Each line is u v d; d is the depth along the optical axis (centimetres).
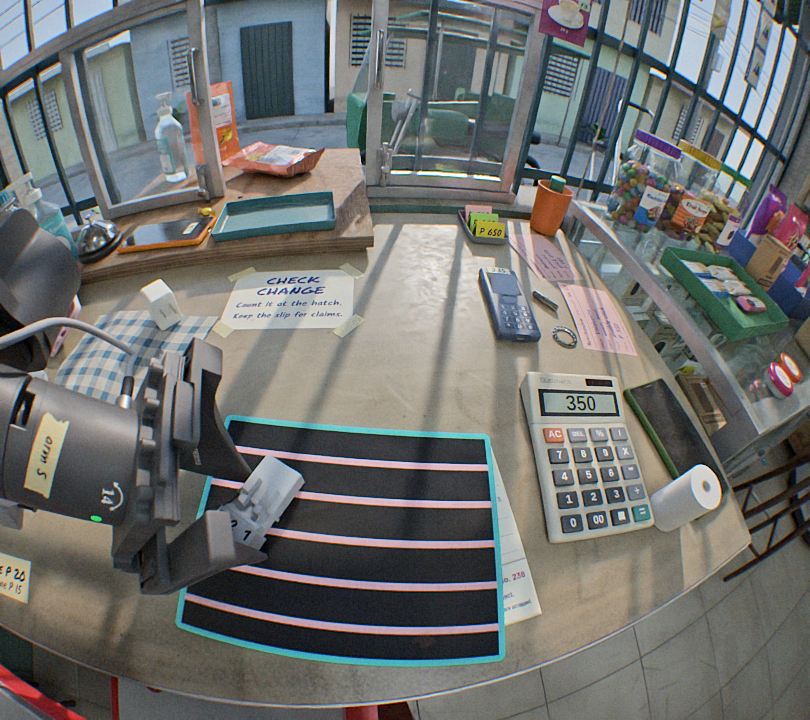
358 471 25.1
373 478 24.8
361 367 32.2
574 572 20.6
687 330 33.4
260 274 40.9
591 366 34.4
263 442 26.0
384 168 48.9
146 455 10.9
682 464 25.4
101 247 38.0
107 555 18.0
